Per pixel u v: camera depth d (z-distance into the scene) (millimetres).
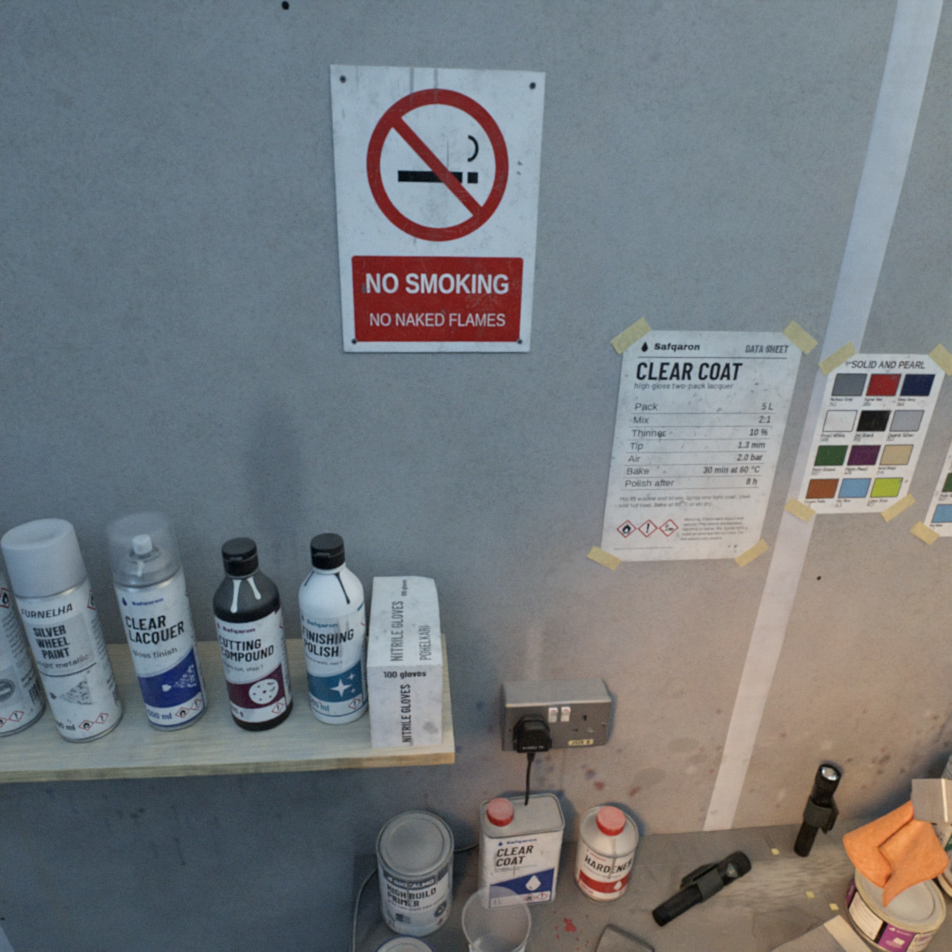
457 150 645
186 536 795
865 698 1016
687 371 764
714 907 991
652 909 987
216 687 785
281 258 674
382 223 667
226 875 1053
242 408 736
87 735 699
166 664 685
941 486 863
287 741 715
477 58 616
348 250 675
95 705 693
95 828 985
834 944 938
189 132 619
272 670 699
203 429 742
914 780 735
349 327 707
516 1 599
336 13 590
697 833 1104
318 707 729
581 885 1009
